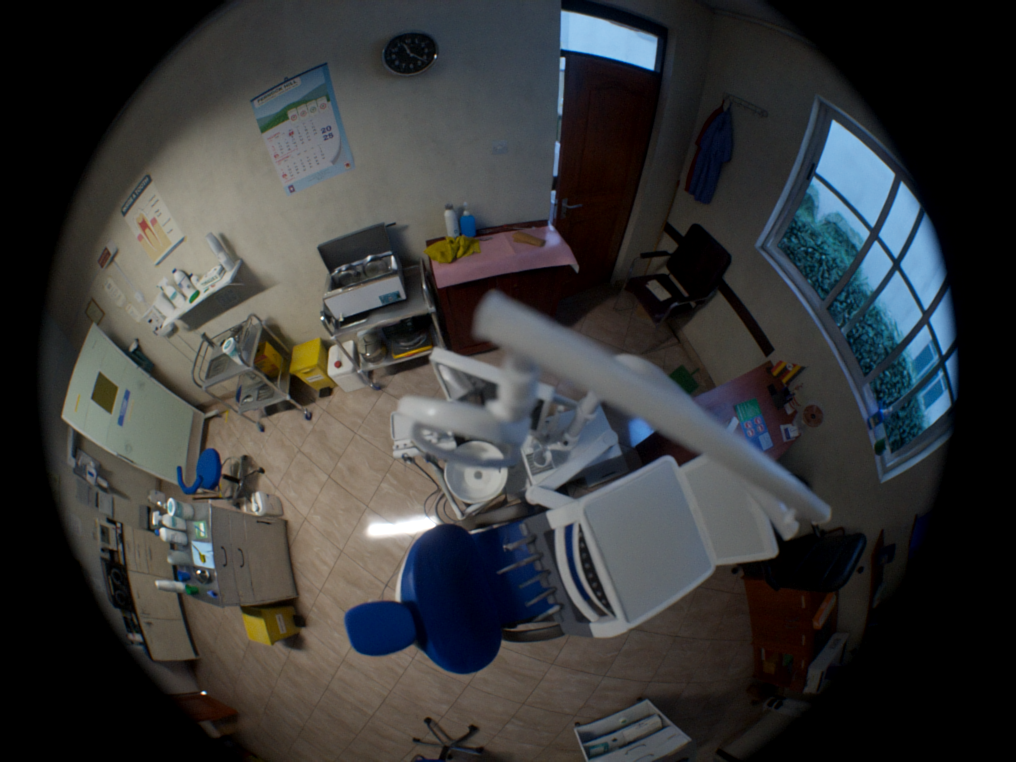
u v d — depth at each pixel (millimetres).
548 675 1093
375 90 775
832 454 819
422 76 782
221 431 1986
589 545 708
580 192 1637
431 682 1069
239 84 383
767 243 1174
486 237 1587
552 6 487
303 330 1902
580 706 912
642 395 261
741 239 1311
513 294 1776
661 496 755
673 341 2318
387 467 1864
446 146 1154
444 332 2377
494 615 909
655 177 1608
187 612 862
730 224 1352
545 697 990
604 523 733
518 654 1197
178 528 751
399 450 1054
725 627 1037
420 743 670
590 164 1453
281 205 1079
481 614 845
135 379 1003
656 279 2058
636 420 1968
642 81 952
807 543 733
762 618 849
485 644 742
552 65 820
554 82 912
